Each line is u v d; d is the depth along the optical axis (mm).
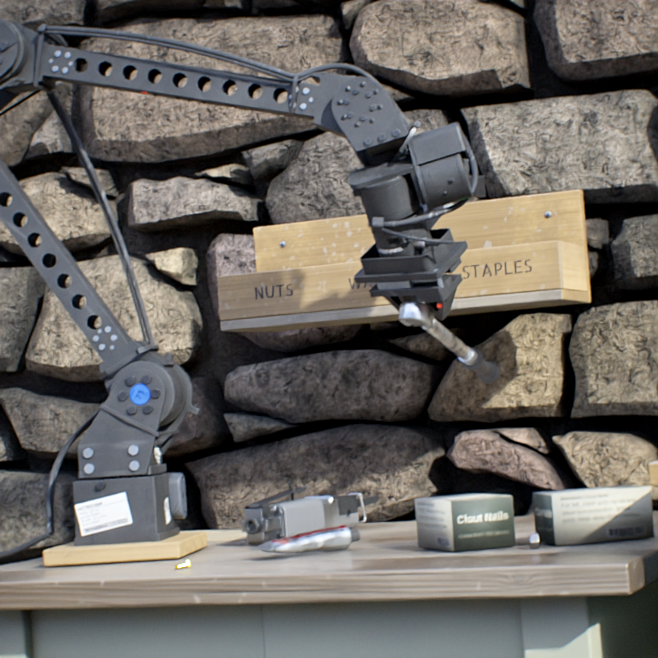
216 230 2368
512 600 1520
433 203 1795
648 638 1712
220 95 1828
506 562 1492
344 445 2225
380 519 2218
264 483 2271
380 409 2219
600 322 2093
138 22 2384
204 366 2375
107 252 2427
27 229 1854
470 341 2238
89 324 1871
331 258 2153
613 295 2166
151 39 1823
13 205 1857
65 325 2385
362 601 1574
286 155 2272
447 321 2251
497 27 2146
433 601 1548
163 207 2336
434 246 1807
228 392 2312
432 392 2225
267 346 2310
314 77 1824
